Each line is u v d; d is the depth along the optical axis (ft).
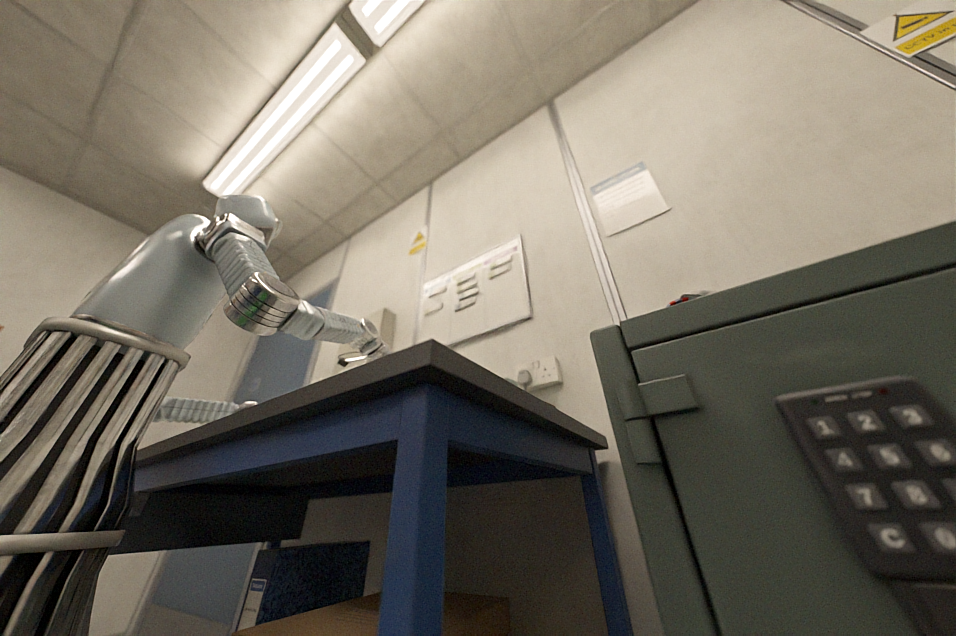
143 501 2.505
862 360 0.946
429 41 5.063
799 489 0.903
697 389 1.147
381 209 7.798
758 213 2.928
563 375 3.301
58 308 6.569
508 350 3.850
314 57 4.936
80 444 1.722
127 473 1.841
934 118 2.502
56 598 1.493
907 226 2.306
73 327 1.836
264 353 8.257
